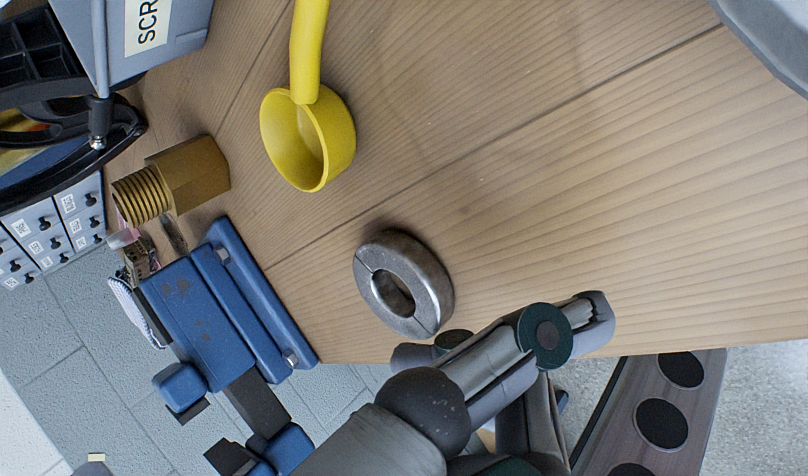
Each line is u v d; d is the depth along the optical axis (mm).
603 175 135
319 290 313
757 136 98
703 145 110
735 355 1023
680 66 103
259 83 232
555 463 84
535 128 143
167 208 291
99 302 1060
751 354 989
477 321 215
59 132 304
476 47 141
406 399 84
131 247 620
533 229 165
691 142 112
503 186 164
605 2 107
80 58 208
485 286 198
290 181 211
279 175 268
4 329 888
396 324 235
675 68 104
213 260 375
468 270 200
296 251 306
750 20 63
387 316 237
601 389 1415
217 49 244
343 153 191
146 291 334
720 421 1146
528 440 91
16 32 214
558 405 1488
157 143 401
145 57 215
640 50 108
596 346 110
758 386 1011
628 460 378
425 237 208
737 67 94
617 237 143
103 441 986
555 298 175
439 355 140
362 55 174
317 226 269
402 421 80
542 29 123
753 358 989
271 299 367
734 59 93
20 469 839
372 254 216
